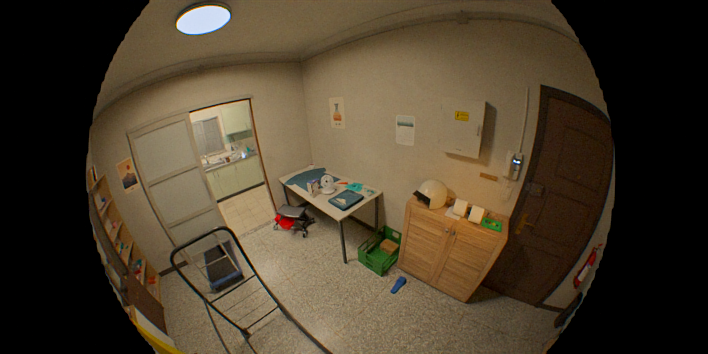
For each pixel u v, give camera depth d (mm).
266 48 1817
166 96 1277
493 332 929
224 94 1829
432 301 1465
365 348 1112
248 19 973
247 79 1982
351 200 1943
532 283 982
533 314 846
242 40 1359
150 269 1288
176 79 1305
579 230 588
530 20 493
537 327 662
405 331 1222
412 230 1565
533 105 780
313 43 1966
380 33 1410
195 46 1049
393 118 1709
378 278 1836
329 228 2711
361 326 1323
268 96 2276
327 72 2130
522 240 1065
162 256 1496
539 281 917
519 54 709
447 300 1434
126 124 923
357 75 1820
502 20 669
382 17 1264
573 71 395
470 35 908
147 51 580
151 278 1248
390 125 1765
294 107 2625
